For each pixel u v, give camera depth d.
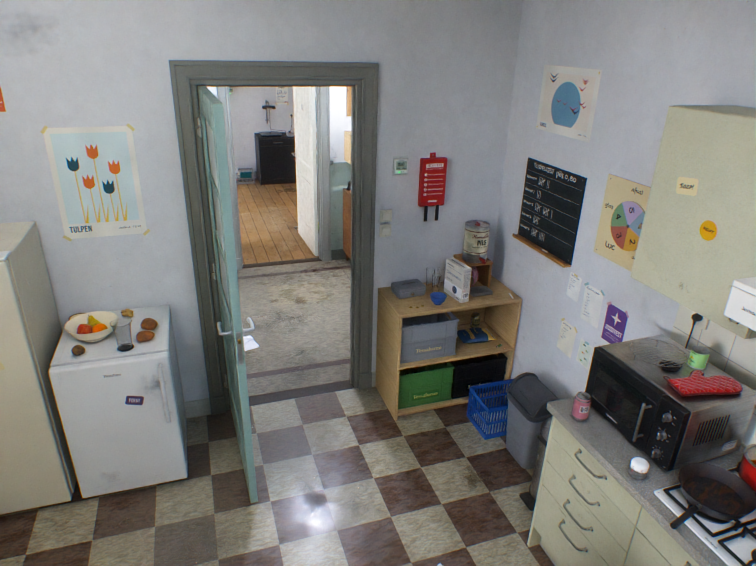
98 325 2.849
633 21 2.490
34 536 2.744
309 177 6.167
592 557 2.286
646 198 2.531
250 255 6.376
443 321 3.534
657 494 1.917
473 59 3.315
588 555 2.311
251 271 5.945
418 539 2.808
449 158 3.526
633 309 2.695
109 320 2.970
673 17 2.284
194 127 2.951
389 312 3.540
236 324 2.529
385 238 3.606
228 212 2.313
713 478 1.925
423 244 3.718
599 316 2.935
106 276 3.123
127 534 2.779
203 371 3.562
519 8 3.281
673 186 1.989
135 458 2.933
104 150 2.862
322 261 6.266
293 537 2.797
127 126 2.851
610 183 2.742
